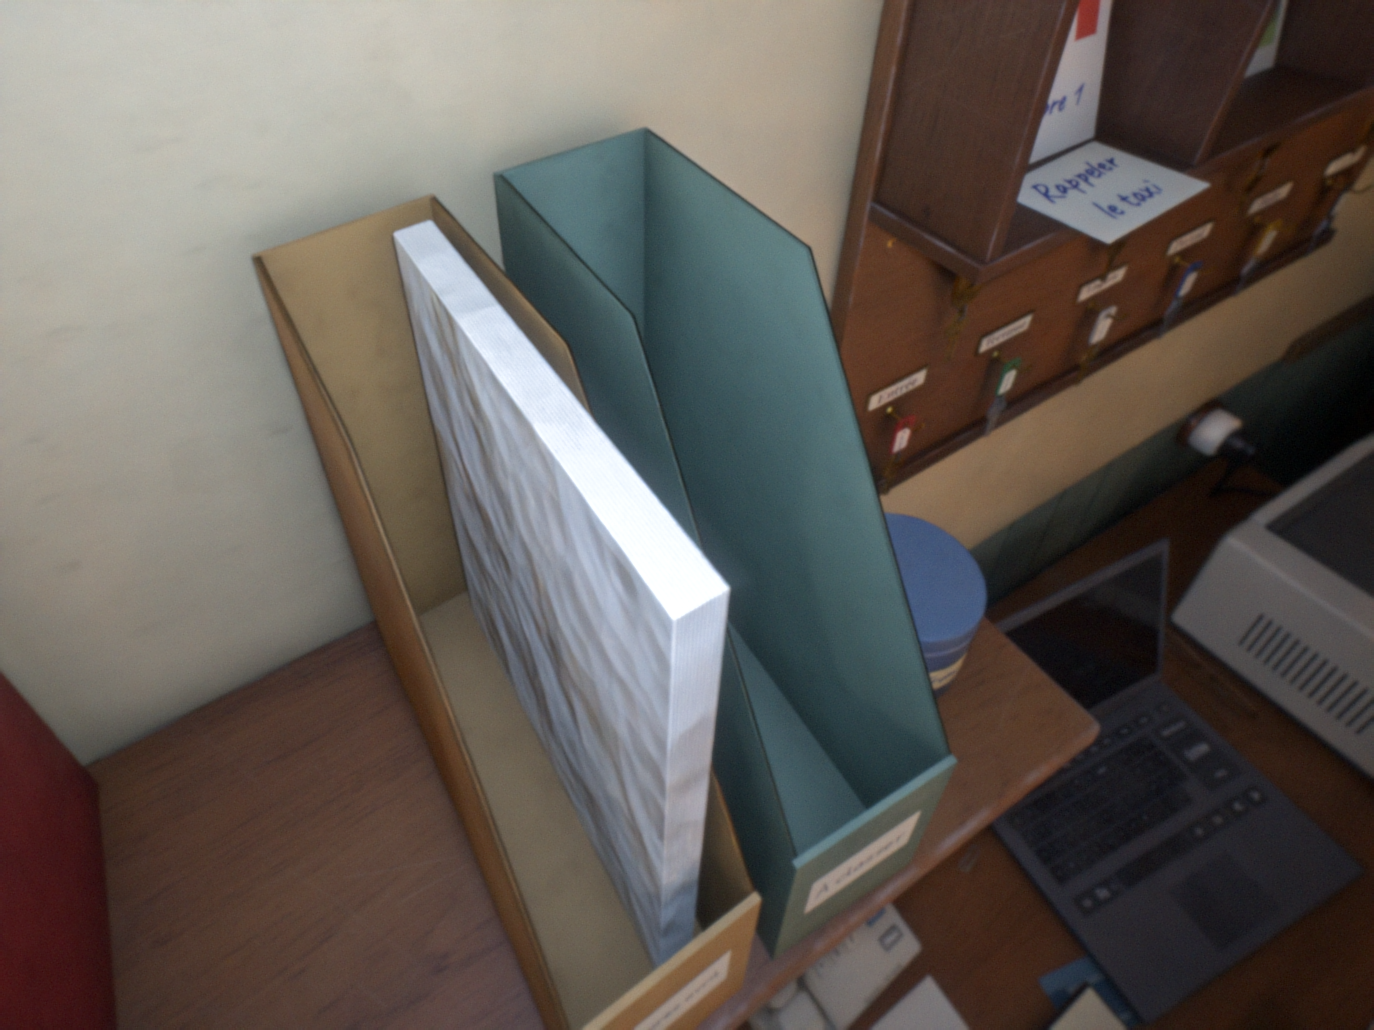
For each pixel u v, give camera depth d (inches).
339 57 13.84
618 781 13.00
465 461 15.47
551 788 17.95
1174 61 21.43
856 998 33.52
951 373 28.87
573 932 15.95
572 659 13.04
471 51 14.93
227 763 18.97
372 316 15.97
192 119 13.22
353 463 10.70
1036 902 36.35
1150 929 34.93
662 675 9.31
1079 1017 33.06
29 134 12.23
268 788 18.48
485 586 18.22
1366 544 41.23
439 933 16.18
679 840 11.92
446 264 13.58
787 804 17.39
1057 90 21.95
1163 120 22.12
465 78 15.14
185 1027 15.42
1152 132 22.46
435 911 16.46
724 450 17.98
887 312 24.80
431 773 18.48
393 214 15.08
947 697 18.98
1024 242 19.76
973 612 17.62
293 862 17.31
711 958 12.94
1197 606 43.36
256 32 13.02
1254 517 41.64
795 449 15.34
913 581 18.30
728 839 12.70
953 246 19.83
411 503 19.14
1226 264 36.08
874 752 16.19
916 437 30.13
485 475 14.28
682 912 13.81
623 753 12.11
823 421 14.23
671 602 8.56
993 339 28.91
